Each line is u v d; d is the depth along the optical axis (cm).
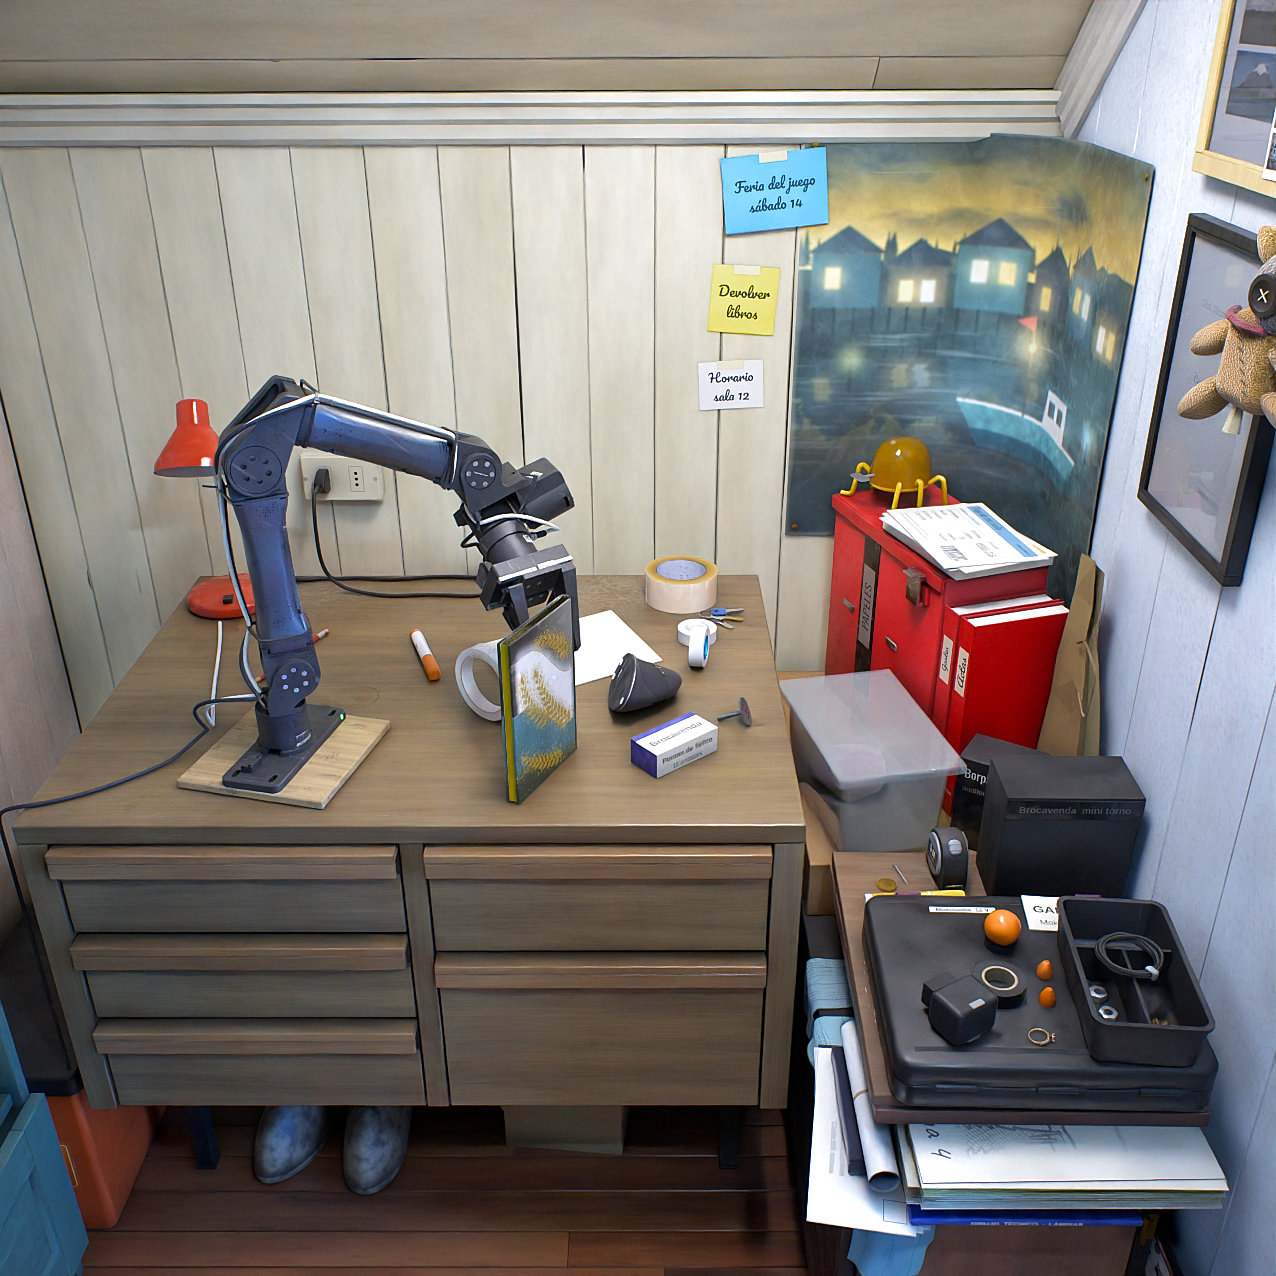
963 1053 126.4
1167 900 144.9
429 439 145.0
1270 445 120.0
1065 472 178.1
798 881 148.7
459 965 152.9
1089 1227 139.0
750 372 196.4
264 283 190.7
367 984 156.6
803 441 201.1
